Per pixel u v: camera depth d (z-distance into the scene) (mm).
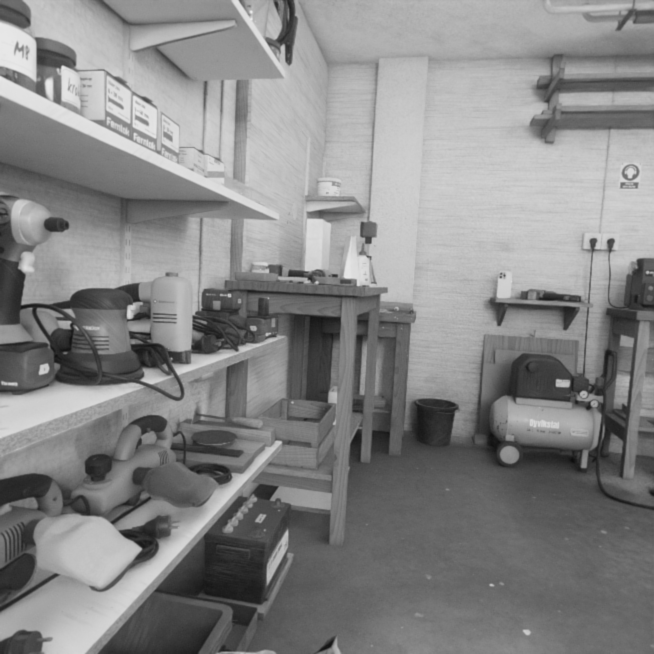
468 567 1562
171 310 903
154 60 1253
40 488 799
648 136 2635
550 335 2805
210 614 1051
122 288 934
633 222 2680
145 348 855
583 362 2782
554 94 2664
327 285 1559
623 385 2751
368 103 2901
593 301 2748
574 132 2702
